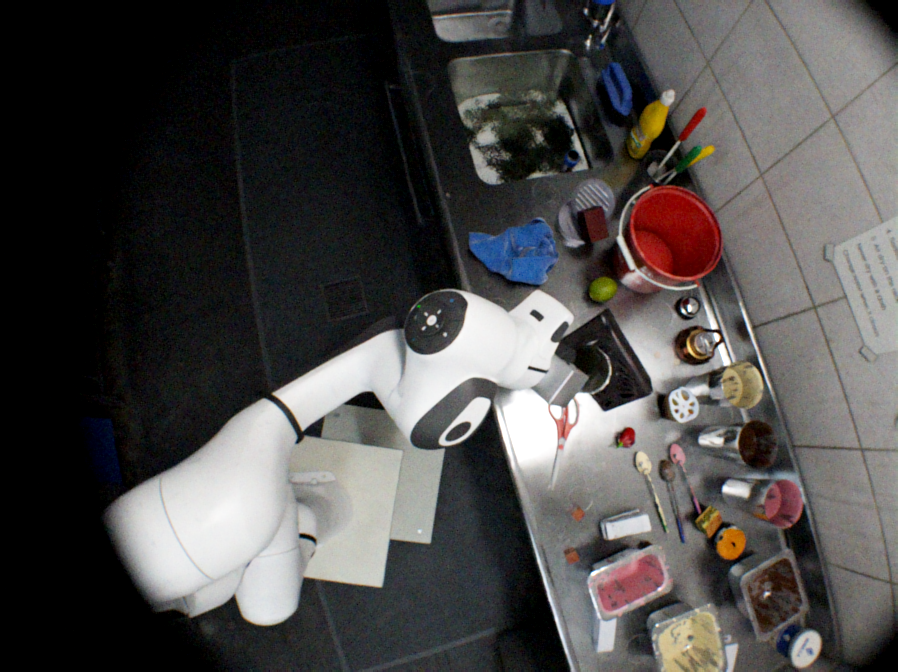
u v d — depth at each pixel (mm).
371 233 1863
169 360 1592
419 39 1090
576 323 1006
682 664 852
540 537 892
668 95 928
